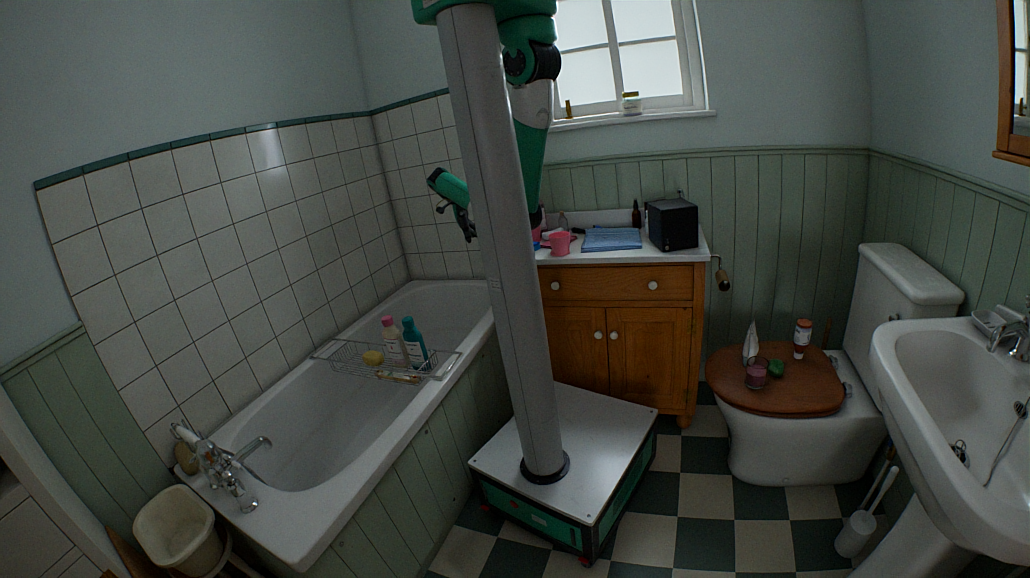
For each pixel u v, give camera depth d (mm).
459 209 1360
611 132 1472
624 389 1495
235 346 1173
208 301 1085
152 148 874
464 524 1255
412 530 1006
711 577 881
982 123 472
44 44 494
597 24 1415
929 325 533
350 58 1671
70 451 597
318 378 1442
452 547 1167
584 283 1377
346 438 1520
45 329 587
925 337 532
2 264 477
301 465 1290
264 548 657
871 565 552
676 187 1450
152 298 901
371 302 1853
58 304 628
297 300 1441
